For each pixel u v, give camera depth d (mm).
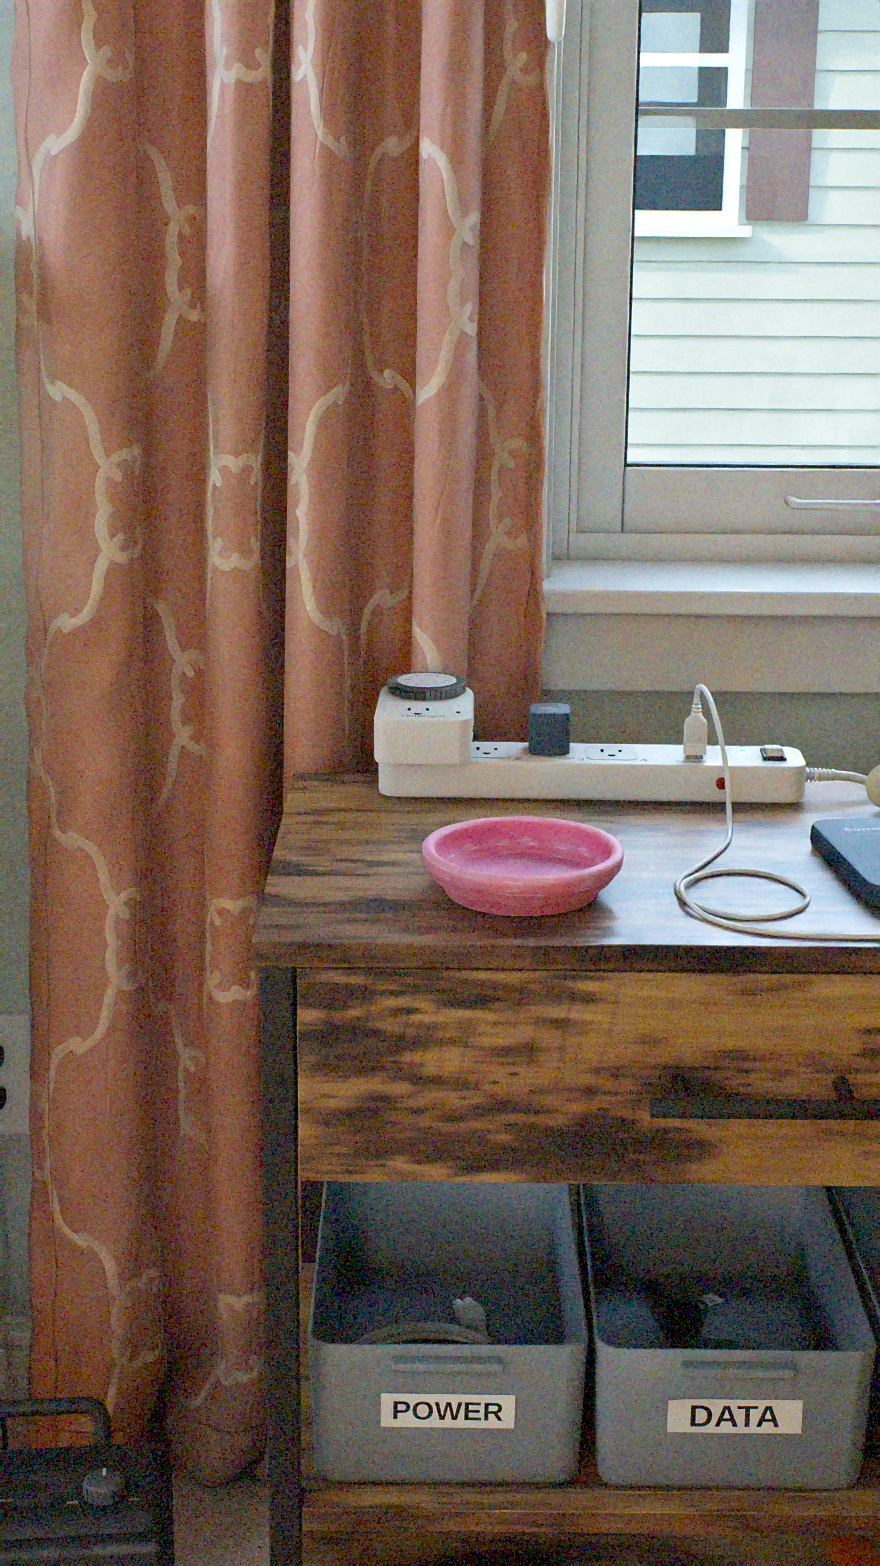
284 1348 1375
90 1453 1552
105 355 1611
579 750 1579
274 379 1690
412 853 1449
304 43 1537
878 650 1811
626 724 1844
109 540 1649
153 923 1808
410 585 1738
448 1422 1415
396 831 1493
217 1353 1859
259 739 1698
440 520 1622
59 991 1757
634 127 1798
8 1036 1920
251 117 1555
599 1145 1333
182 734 1800
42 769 1714
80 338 1602
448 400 1598
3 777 1859
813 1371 1399
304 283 1579
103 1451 1554
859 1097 1323
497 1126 1330
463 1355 1401
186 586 1763
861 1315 1444
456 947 1293
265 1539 1827
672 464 1880
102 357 1610
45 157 1578
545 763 1551
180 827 1822
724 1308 1645
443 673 1618
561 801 1562
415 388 1694
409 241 1670
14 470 1785
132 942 1753
